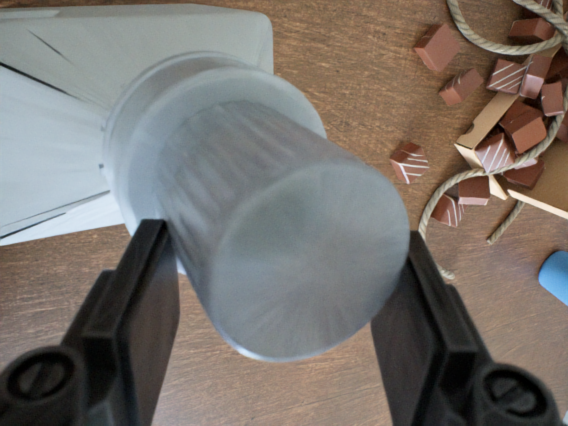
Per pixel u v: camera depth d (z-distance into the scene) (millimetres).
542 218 529
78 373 69
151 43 150
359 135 375
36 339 327
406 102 382
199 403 418
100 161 148
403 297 94
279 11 308
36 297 315
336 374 483
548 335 647
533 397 71
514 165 407
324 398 491
